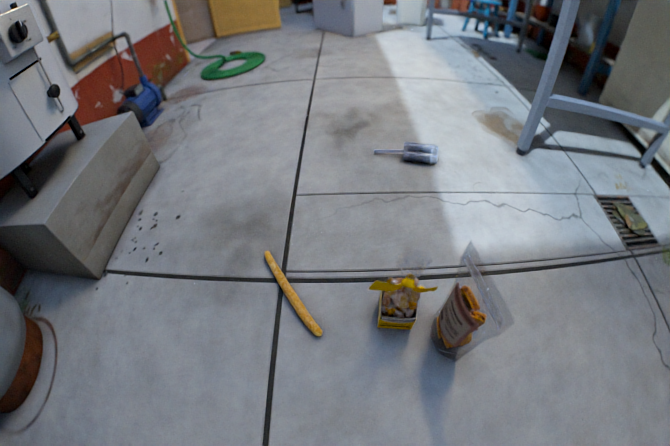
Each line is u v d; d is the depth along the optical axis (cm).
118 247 63.4
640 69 72.5
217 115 105.0
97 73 88.1
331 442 36.7
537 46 184.9
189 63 165.3
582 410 33.2
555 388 37.1
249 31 203.4
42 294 53.2
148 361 44.6
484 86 115.2
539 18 157.5
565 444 30.4
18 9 26.3
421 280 54.6
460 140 85.2
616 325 41.6
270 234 64.0
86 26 75.4
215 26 198.1
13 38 27.0
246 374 44.0
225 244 62.7
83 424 34.5
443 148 82.4
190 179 79.2
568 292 48.8
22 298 51.8
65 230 46.1
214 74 136.4
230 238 63.7
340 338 48.0
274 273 55.7
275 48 162.3
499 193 69.0
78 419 34.9
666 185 69.4
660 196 65.6
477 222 63.1
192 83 135.6
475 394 39.4
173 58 146.4
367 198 69.8
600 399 33.4
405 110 98.3
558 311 46.5
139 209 72.3
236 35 205.4
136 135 71.3
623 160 79.4
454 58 140.9
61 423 33.5
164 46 134.9
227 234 64.6
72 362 42.5
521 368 40.8
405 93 108.0
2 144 33.9
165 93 123.2
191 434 36.7
